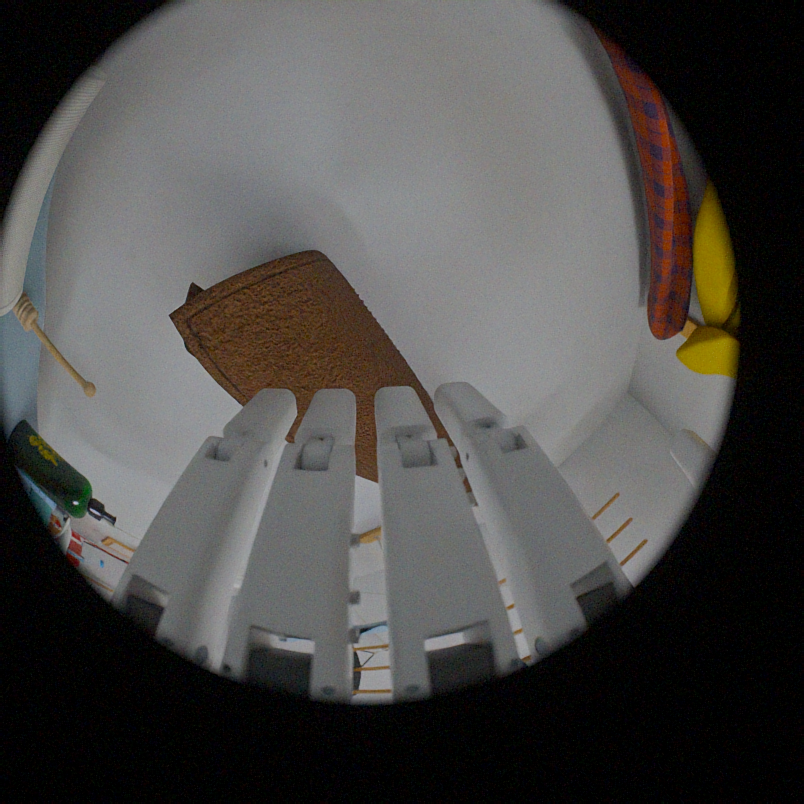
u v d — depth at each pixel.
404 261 0.272
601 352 0.481
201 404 0.293
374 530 0.568
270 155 0.197
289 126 0.188
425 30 0.152
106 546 0.563
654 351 0.497
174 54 0.110
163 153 0.164
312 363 0.154
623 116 0.215
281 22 0.126
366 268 0.267
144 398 0.269
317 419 0.062
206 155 0.180
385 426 0.059
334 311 0.167
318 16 0.129
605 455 0.673
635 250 0.368
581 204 0.286
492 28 0.148
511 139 0.229
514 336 0.361
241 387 0.144
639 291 0.440
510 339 0.361
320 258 0.173
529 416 0.487
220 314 0.127
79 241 0.164
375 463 0.202
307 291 0.154
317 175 0.216
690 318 0.292
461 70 0.182
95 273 0.187
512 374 0.400
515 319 0.346
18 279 0.053
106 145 0.132
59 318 0.184
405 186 0.237
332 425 0.059
